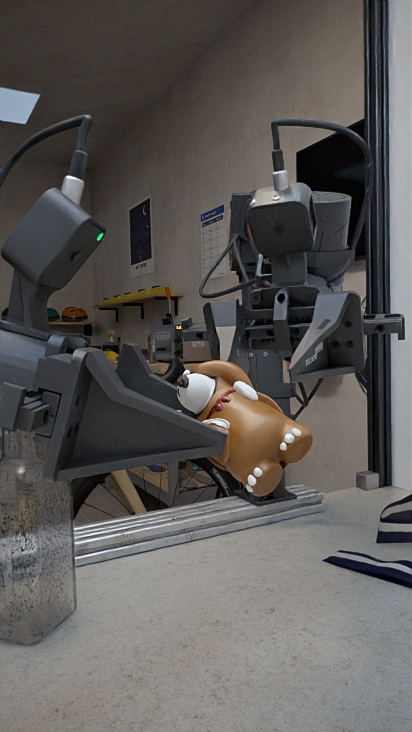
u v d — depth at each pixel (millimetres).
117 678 426
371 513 800
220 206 3198
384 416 934
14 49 3181
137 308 4473
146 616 520
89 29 2997
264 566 626
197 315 3537
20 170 5124
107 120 4247
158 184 3981
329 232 442
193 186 3499
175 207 3748
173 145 3728
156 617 518
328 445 2465
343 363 388
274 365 757
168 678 425
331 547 677
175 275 3801
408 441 904
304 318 401
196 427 258
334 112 2327
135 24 2960
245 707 389
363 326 381
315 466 2554
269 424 263
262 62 2770
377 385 920
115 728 372
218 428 270
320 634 481
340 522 765
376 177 900
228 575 605
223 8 2837
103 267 5206
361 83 2183
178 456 258
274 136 384
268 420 264
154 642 476
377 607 526
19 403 211
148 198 4142
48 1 2740
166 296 3529
